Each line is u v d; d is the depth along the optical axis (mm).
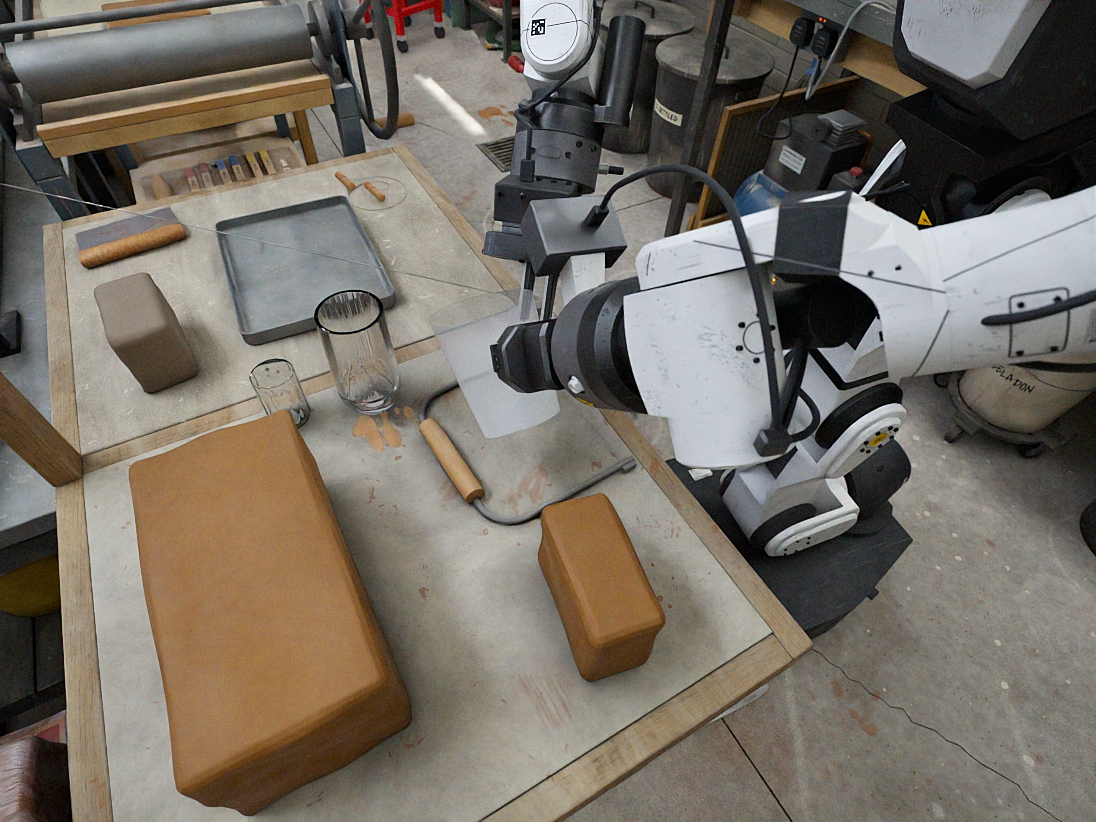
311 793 503
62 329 851
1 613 1190
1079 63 464
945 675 1293
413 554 645
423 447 735
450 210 1072
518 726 540
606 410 784
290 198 1079
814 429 320
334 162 1167
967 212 638
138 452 720
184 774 393
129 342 708
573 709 551
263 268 942
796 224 260
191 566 482
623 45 554
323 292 909
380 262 927
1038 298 229
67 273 927
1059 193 664
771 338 274
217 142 2203
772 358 276
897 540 1310
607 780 517
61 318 865
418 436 746
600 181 2558
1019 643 1340
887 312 253
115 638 579
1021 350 243
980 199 629
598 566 526
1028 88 493
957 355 252
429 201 1085
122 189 2415
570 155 568
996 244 236
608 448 742
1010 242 234
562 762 523
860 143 1707
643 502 694
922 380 1859
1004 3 465
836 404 878
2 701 1088
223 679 427
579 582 516
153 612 458
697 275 286
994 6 473
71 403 765
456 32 3617
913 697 1262
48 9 1322
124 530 652
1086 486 1621
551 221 429
